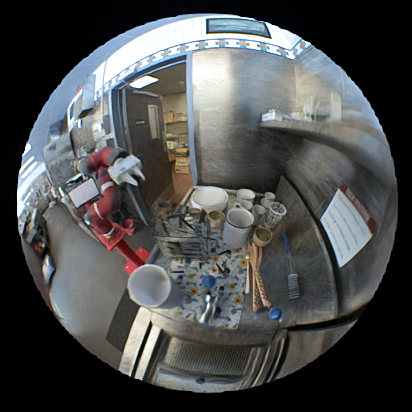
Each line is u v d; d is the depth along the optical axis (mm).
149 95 1030
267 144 694
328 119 81
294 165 615
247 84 454
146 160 1447
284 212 541
